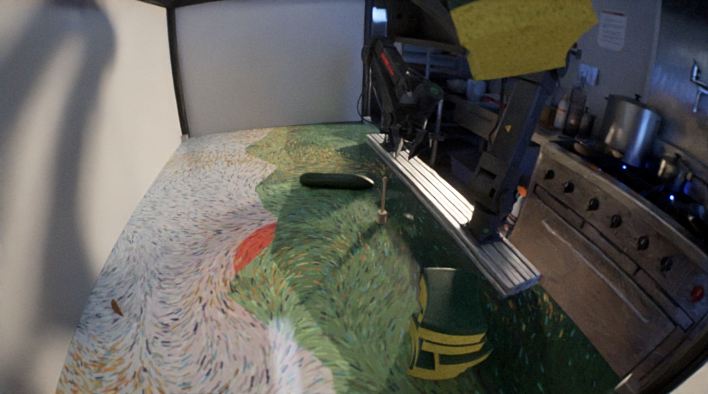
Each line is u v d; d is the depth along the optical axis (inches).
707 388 2.87
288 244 21.82
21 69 8.20
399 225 24.33
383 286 18.37
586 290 33.01
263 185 29.92
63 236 13.01
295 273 19.18
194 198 27.27
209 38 37.48
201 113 43.28
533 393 10.92
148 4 25.60
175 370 11.86
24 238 9.13
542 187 44.95
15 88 8.01
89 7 13.96
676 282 18.35
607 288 29.15
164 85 34.56
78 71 14.48
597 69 45.64
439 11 6.13
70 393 8.42
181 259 19.49
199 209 25.55
